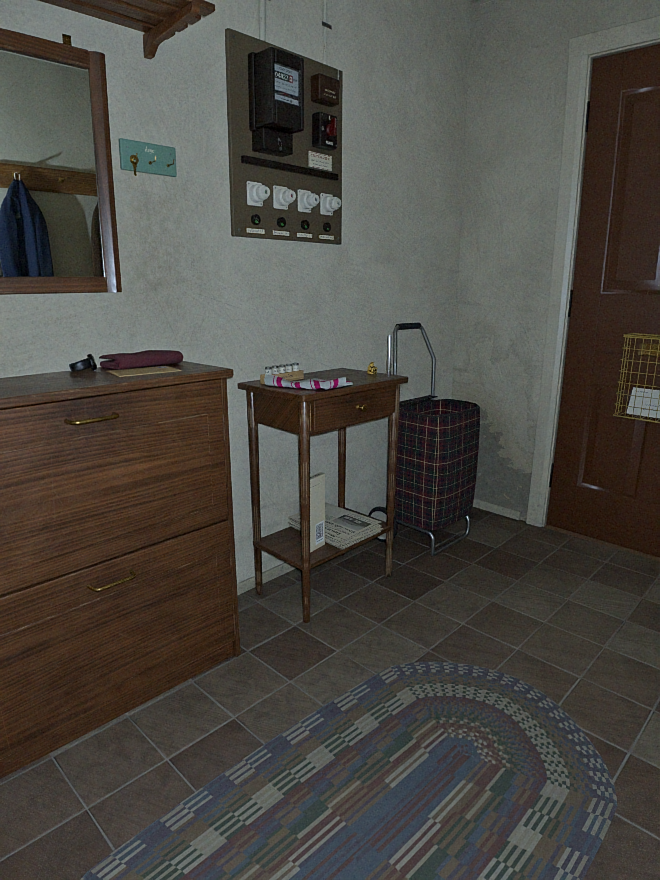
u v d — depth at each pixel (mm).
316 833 1137
